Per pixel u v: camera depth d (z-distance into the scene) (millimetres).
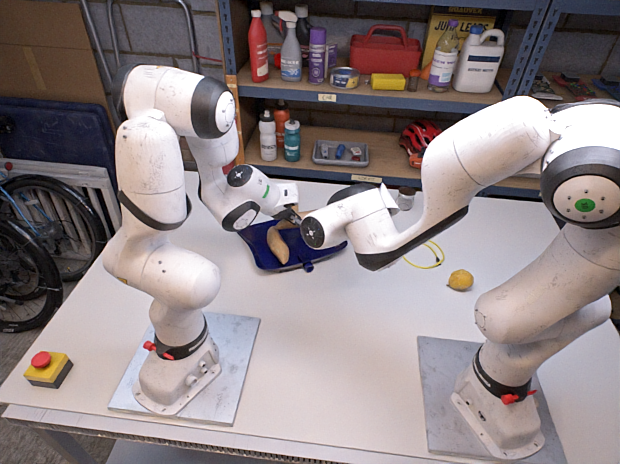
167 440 889
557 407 958
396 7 1701
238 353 1024
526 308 663
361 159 1844
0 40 1974
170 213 680
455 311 1170
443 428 895
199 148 811
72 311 1128
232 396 937
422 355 1036
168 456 1472
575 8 1255
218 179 1046
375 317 1145
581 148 465
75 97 2116
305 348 1060
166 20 1845
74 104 2092
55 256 2546
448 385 975
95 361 1012
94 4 1835
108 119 2150
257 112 2076
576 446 891
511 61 1790
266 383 982
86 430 909
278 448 871
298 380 990
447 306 1184
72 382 968
